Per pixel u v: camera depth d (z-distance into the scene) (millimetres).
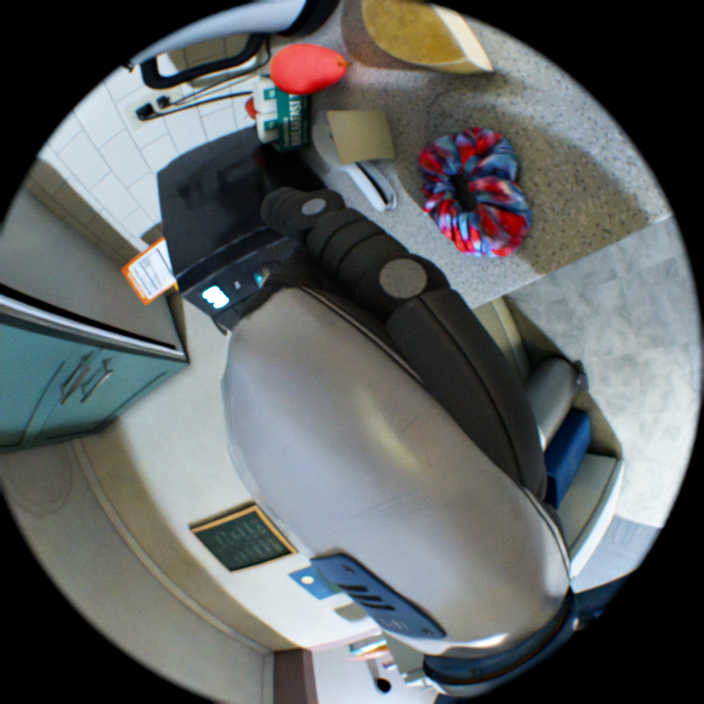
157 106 117
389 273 55
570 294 572
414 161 141
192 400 717
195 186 249
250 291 345
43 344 132
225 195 255
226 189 256
